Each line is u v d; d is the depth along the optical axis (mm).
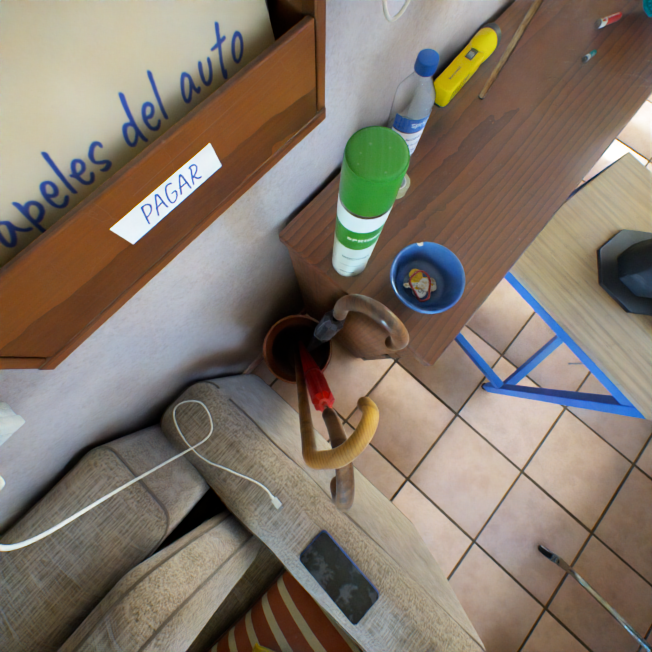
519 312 1266
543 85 531
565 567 988
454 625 552
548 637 1027
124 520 436
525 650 1018
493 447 1154
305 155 394
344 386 1191
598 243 661
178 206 165
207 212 188
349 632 544
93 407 418
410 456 1141
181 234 183
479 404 1185
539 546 1066
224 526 565
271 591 633
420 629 527
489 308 1267
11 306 130
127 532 432
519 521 1100
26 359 157
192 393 613
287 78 163
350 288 447
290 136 201
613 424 1177
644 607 1050
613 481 1134
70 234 128
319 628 603
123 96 130
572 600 1051
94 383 378
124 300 185
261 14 151
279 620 603
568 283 640
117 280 168
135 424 598
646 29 562
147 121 143
